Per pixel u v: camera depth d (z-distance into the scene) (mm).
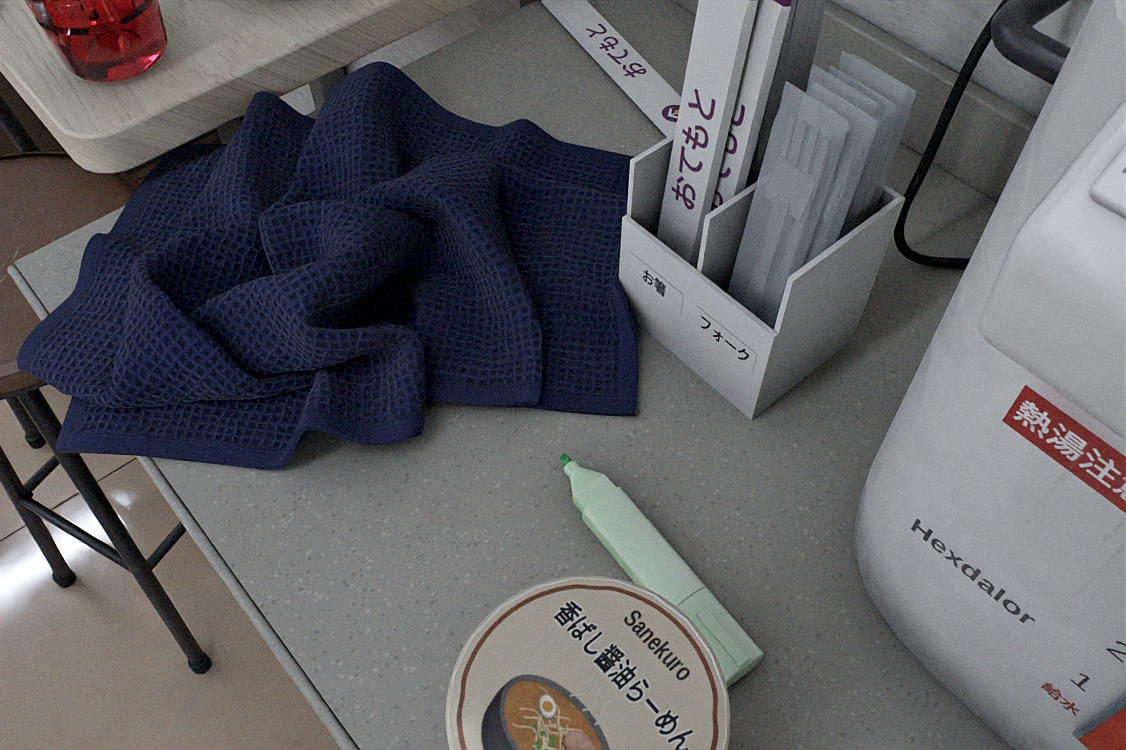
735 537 487
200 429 523
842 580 473
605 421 528
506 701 331
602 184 633
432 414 532
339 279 507
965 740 428
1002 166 607
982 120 600
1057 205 191
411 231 559
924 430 374
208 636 1392
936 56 620
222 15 666
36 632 1396
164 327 509
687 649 342
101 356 542
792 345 496
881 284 586
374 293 569
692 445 519
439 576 476
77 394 528
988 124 598
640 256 526
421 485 506
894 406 533
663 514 495
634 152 656
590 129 670
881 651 452
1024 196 290
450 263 581
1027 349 214
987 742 428
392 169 604
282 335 513
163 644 1385
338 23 660
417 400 509
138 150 615
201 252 561
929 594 403
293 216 543
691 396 538
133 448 516
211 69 631
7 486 1222
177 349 508
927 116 630
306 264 507
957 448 350
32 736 1309
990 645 385
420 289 563
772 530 489
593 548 484
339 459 515
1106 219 187
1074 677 355
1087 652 342
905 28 626
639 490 503
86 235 613
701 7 431
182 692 1344
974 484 348
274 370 524
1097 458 290
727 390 531
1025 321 208
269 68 642
